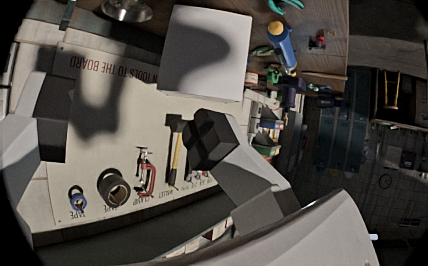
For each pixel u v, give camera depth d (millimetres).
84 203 513
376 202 2946
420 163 2450
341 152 3053
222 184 77
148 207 847
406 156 2603
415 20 1003
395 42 1574
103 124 610
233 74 494
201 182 1158
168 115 873
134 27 630
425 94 2024
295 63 737
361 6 1269
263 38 651
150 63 757
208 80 485
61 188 477
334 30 459
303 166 3829
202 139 71
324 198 70
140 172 777
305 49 667
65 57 444
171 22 457
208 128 72
